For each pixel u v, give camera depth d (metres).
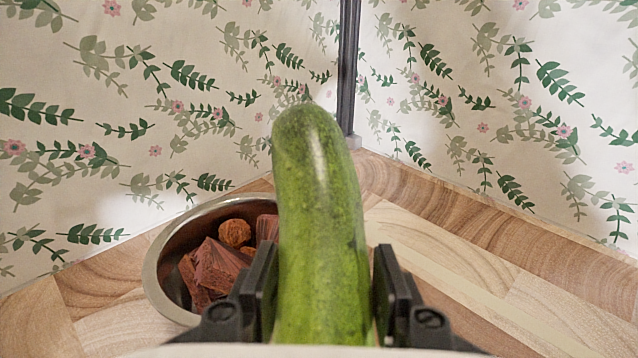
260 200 0.449
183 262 0.383
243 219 0.457
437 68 0.563
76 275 0.438
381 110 0.680
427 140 0.630
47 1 0.336
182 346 0.070
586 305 0.402
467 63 0.526
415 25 0.562
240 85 0.532
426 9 0.539
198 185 0.548
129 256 0.466
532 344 0.360
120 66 0.402
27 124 0.361
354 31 0.641
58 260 0.437
